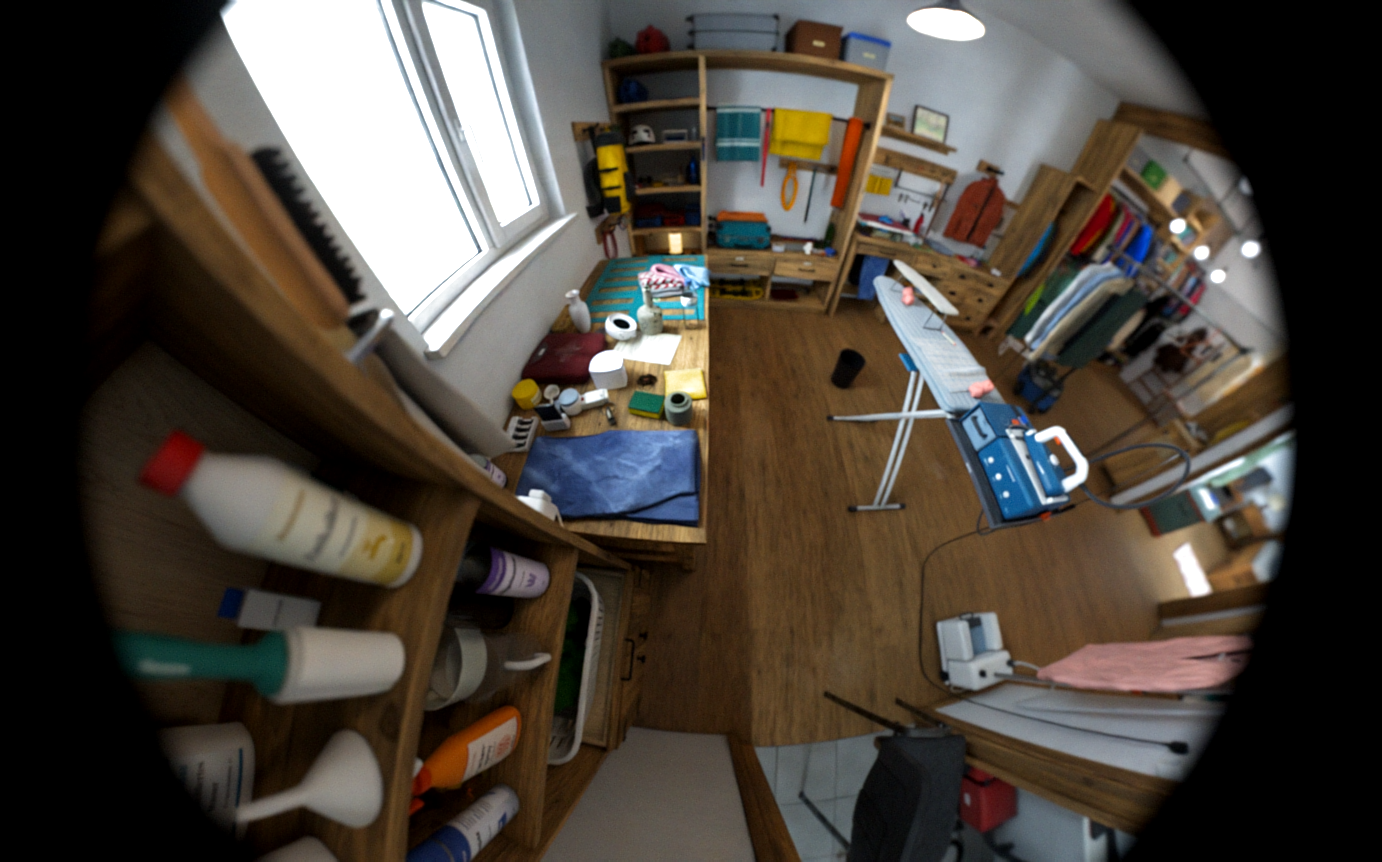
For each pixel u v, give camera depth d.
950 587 1.106
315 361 0.096
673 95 1.436
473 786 0.221
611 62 1.015
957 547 1.225
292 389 0.114
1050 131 0.803
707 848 0.296
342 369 0.114
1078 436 1.513
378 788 0.076
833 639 1.075
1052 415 1.692
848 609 1.148
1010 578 1.040
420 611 0.178
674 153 1.828
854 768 0.696
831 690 0.935
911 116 1.231
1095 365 2.092
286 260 0.074
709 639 1.137
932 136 1.267
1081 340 0.780
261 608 0.099
